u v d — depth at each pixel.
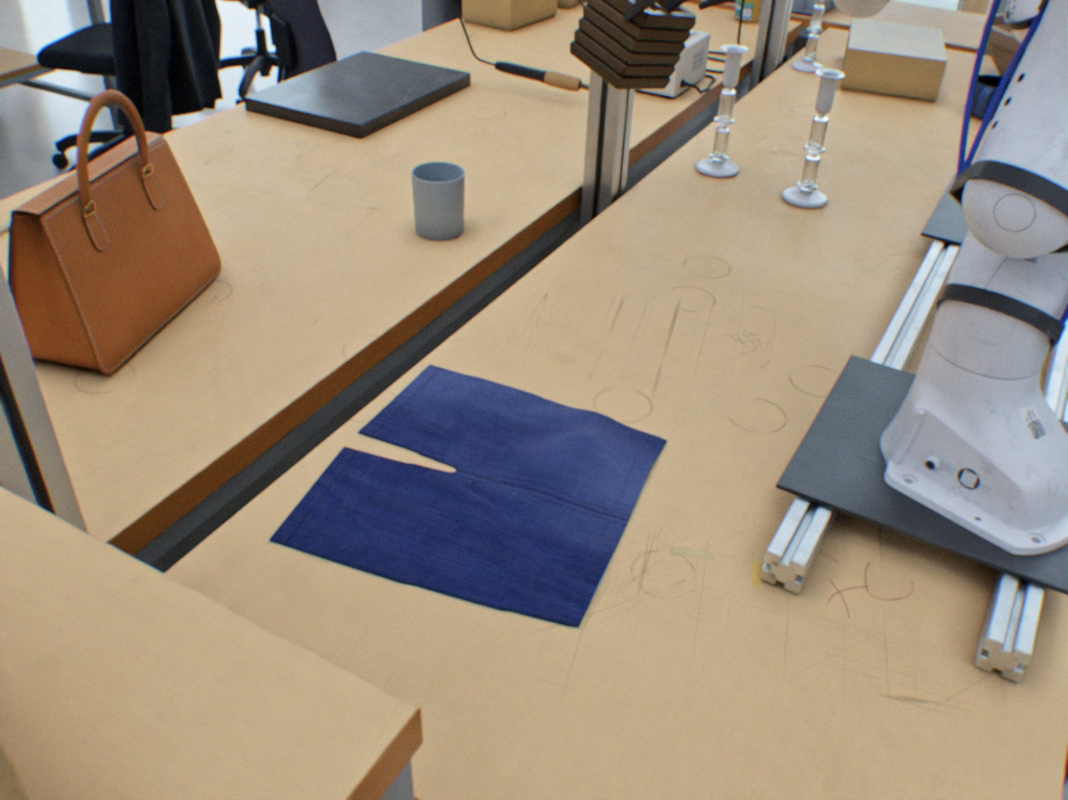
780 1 2.270
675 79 2.081
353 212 1.589
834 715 0.817
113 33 3.032
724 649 0.872
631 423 1.145
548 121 1.974
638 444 1.104
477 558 0.951
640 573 0.946
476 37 2.466
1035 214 0.751
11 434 0.729
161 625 0.453
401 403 1.156
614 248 1.516
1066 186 0.739
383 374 1.340
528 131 1.923
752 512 1.025
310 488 1.026
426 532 0.978
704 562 0.962
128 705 0.416
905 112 2.117
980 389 0.923
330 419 1.258
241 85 4.084
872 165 1.849
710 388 1.211
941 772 0.774
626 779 0.761
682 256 1.503
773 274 1.466
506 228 1.560
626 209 1.637
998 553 0.919
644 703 0.821
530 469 1.053
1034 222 0.754
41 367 1.195
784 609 0.914
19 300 1.142
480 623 0.887
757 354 1.279
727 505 1.032
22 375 0.722
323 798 0.384
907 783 0.765
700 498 1.040
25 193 1.612
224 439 1.092
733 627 0.894
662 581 0.939
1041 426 0.929
